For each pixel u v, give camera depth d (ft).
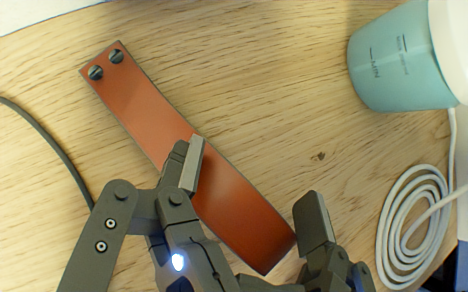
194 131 0.452
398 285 0.775
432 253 0.853
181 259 0.226
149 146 0.444
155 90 0.470
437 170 0.836
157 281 0.271
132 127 0.450
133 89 0.457
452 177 0.886
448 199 0.588
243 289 0.242
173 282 0.244
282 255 0.449
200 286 0.203
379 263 0.718
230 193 0.402
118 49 0.434
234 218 0.393
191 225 0.262
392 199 0.728
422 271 0.831
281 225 0.414
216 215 0.390
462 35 0.353
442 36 0.385
